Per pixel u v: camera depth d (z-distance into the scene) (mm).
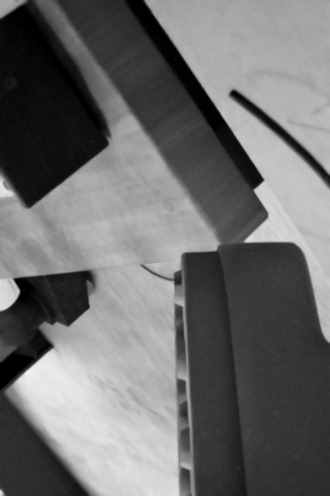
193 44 284
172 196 365
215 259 72
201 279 68
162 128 351
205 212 359
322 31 236
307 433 54
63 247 502
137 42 348
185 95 358
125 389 3505
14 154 346
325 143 268
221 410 57
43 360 4199
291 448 53
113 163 385
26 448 5635
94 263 483
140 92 348
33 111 350
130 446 4065
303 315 64
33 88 350
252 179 375
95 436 4462
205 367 60
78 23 336
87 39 338
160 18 288
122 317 2969
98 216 436
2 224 559
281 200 307
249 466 53
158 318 2733
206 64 286
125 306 2878
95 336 3333
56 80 356
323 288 1901
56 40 349
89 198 429
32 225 517
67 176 358
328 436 54
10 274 621
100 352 3422
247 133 295
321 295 1926
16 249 572
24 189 348
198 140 359
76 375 3926
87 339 3435
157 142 350
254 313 63
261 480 52
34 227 517
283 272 68
